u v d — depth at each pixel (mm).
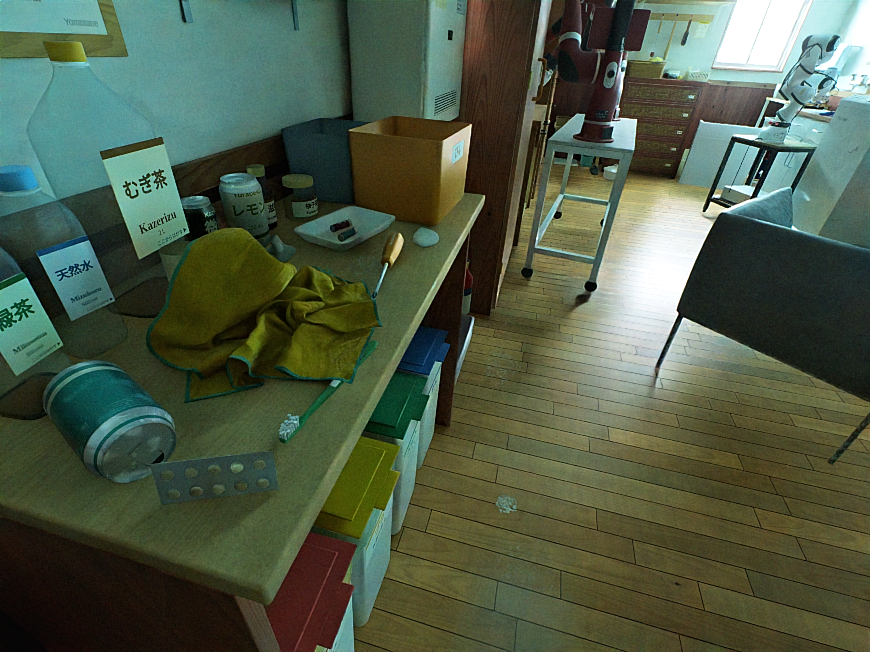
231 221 708
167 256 465
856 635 1059
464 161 991
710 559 1203
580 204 3926
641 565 1179
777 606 1107
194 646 416
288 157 947
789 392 1828
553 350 2001
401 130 1041
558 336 2101
